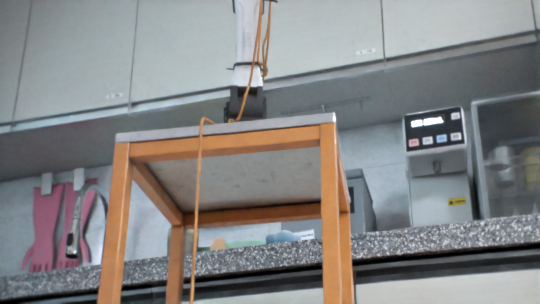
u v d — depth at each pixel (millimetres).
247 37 1272
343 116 2194
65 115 2227
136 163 1076
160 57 2196
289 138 1024
